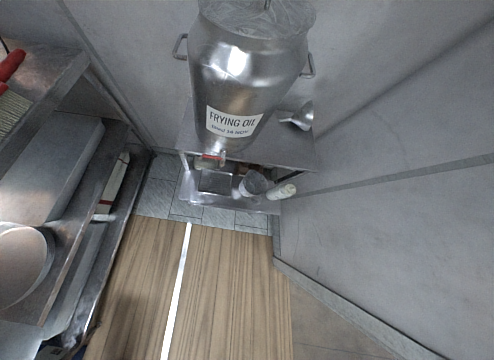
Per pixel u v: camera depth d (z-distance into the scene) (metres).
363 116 0.542
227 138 0.397
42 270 0.521
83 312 0.753
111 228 0.910
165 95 0.652
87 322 0.739
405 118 0.418
